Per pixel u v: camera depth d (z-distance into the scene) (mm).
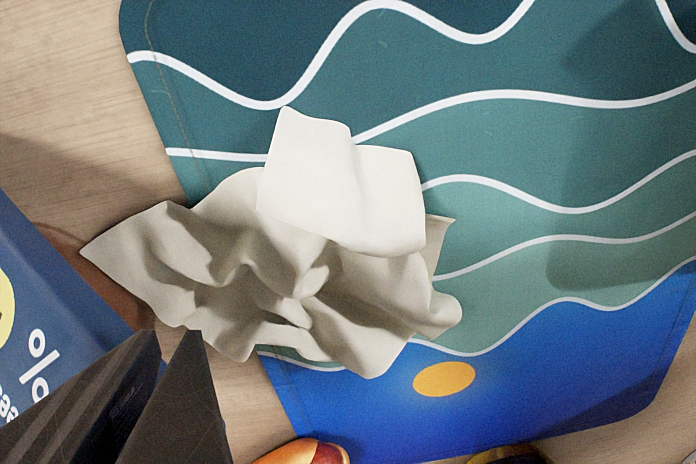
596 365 312
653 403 359
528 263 248
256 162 203
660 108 197
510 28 174
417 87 187
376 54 178
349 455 360
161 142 196
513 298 263
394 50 177
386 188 199
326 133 190
